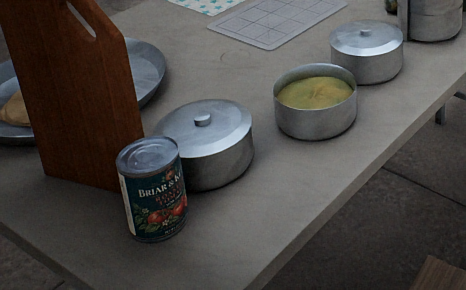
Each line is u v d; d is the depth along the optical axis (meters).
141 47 1.150
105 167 0.832
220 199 0.830
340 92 0.961
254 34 1.220
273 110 1.000
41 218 0.815
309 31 1.232
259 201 0.824
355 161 0.888
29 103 0.832
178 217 0.776
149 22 1.278
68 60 0.772
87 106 0.795
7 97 1.047
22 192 0.858
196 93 1.048
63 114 0.818
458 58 1.133
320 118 0.908
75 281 0.742
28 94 0.825
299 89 0.973
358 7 1.324
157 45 1.194
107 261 0.751
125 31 1.246
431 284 1.036
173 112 0.891
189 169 0.821
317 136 0.921
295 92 0.969
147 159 0.754
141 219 0.755
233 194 0.837
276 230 0.780
